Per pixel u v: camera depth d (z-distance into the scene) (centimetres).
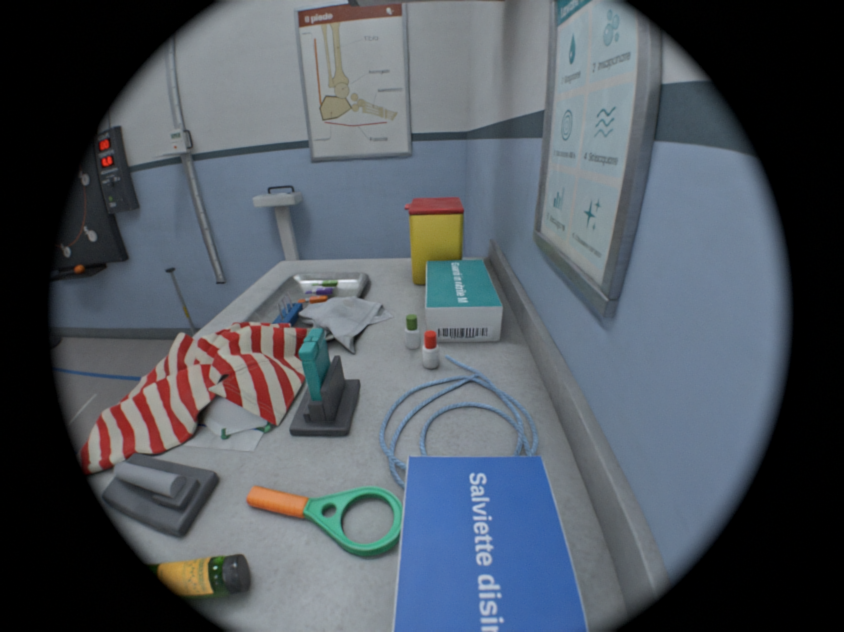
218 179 172.0
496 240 85.2
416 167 166.3
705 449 16.6
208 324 61.1
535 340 46.9
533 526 20.4
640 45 18.8
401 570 18.4
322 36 137.5
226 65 143.7
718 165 15.3
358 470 32.7
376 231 183.5
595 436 29.1
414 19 133.7
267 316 62.9
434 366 46.6
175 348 48.4
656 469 21.2
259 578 23.2
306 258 193.2
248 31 135.9
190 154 164.4
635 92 20.7
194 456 33.9
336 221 181.7
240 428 37.2
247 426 37.5
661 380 21.3
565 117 35.4
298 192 167.0
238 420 37.0
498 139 78.7
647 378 23.0
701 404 17.3
